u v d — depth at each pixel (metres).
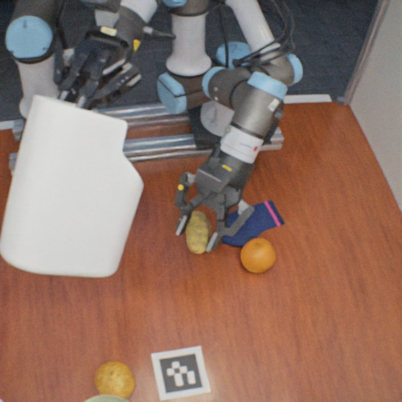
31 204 0.498
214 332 0.882
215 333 0.881
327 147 1.180
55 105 0.480
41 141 0.487
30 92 0.767
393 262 0.999
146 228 1.002
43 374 0.800
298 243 1.010
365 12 3.169
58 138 0.487
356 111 1.250
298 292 0.943
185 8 0.791
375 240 1.029
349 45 2.859
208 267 0.962
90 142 0.506
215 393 0.812
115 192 0.549
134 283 0.927
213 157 0.688
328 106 1.271
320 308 0.925
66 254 0.534
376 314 0.924
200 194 0.786
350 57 2.778
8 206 0.517
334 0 3.204
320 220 1.049
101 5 0.515
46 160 0.490
